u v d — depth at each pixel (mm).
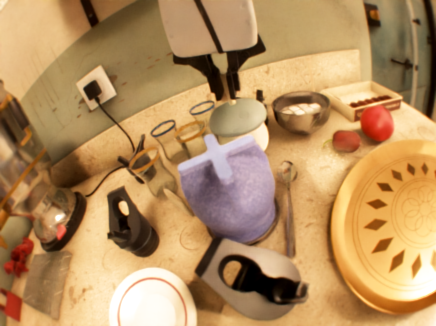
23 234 354
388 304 73
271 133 332
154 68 349
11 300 131
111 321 133
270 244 180
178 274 185
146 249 207
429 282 59
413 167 154
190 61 200
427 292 53
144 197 314
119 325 131
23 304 158
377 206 152
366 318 82
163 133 306
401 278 85
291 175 237
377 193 163
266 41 339
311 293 126
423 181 133
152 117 407
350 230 150
